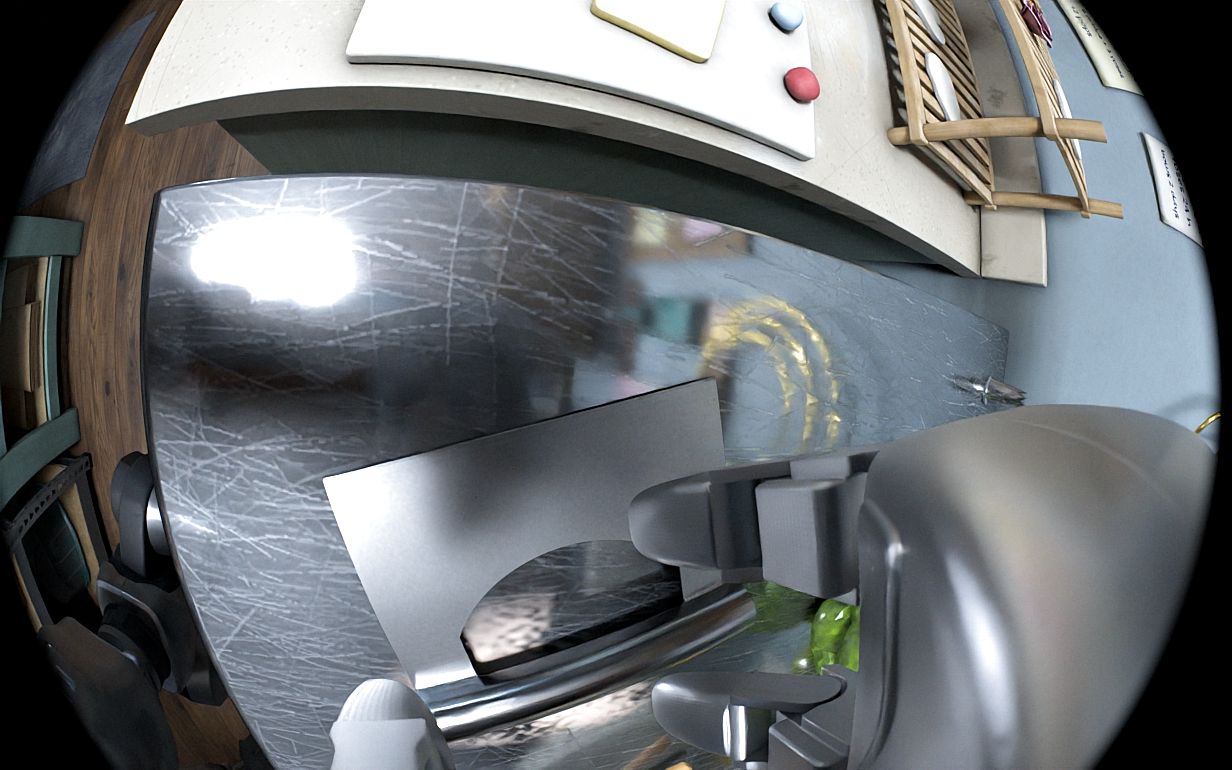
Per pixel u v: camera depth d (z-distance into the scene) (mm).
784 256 195
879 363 237
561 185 378
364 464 145
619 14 165
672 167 296
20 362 312
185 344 110
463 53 154
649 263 171
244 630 132
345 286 132
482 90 172
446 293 145
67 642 83
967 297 399
